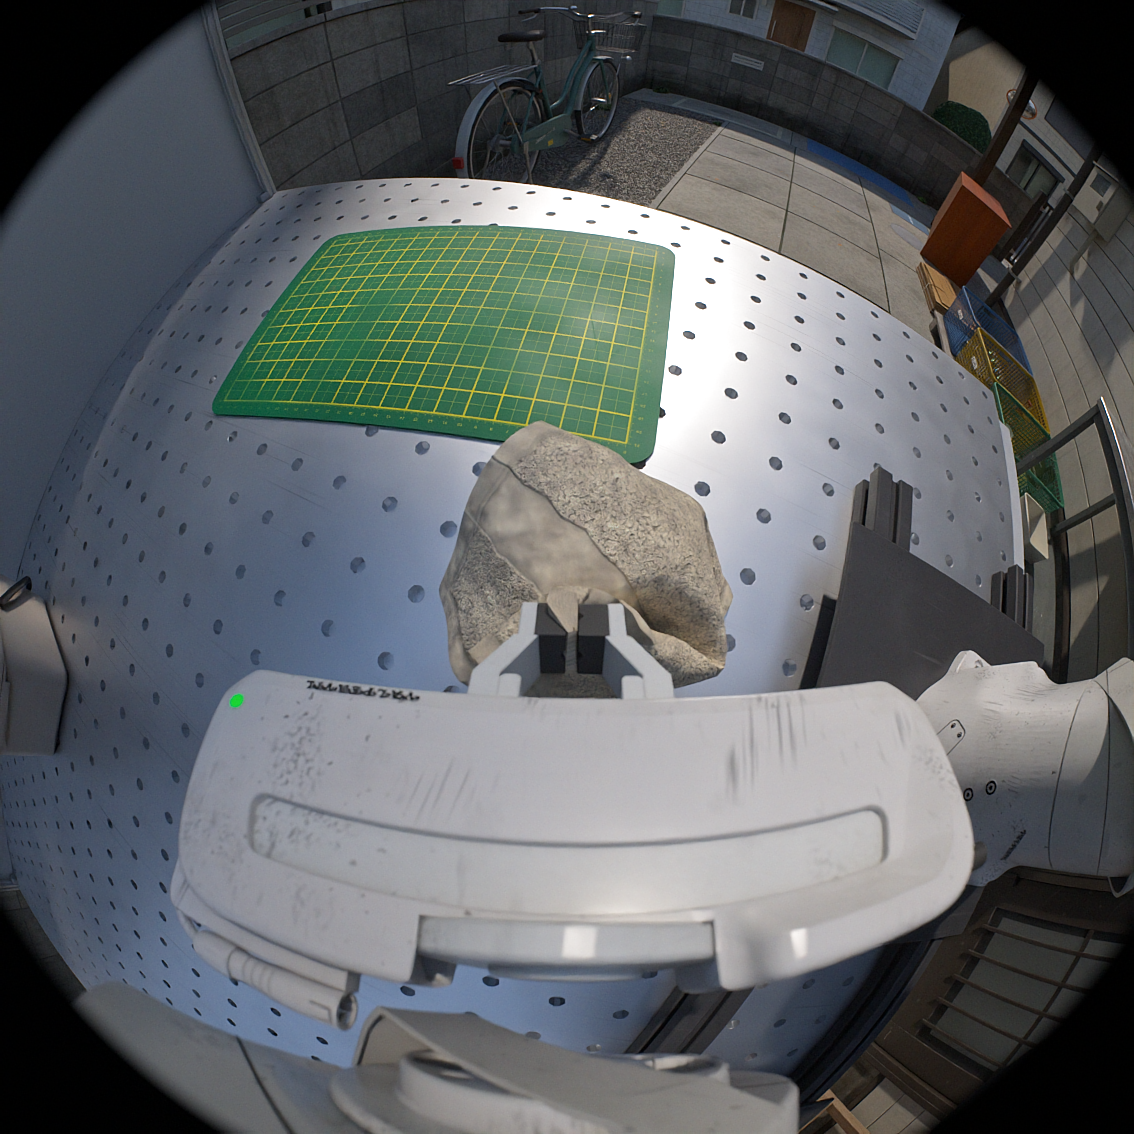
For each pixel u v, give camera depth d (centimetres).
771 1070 17.3
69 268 18.6
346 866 6.8
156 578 29.2
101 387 36.7
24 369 18.8
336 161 94.7
